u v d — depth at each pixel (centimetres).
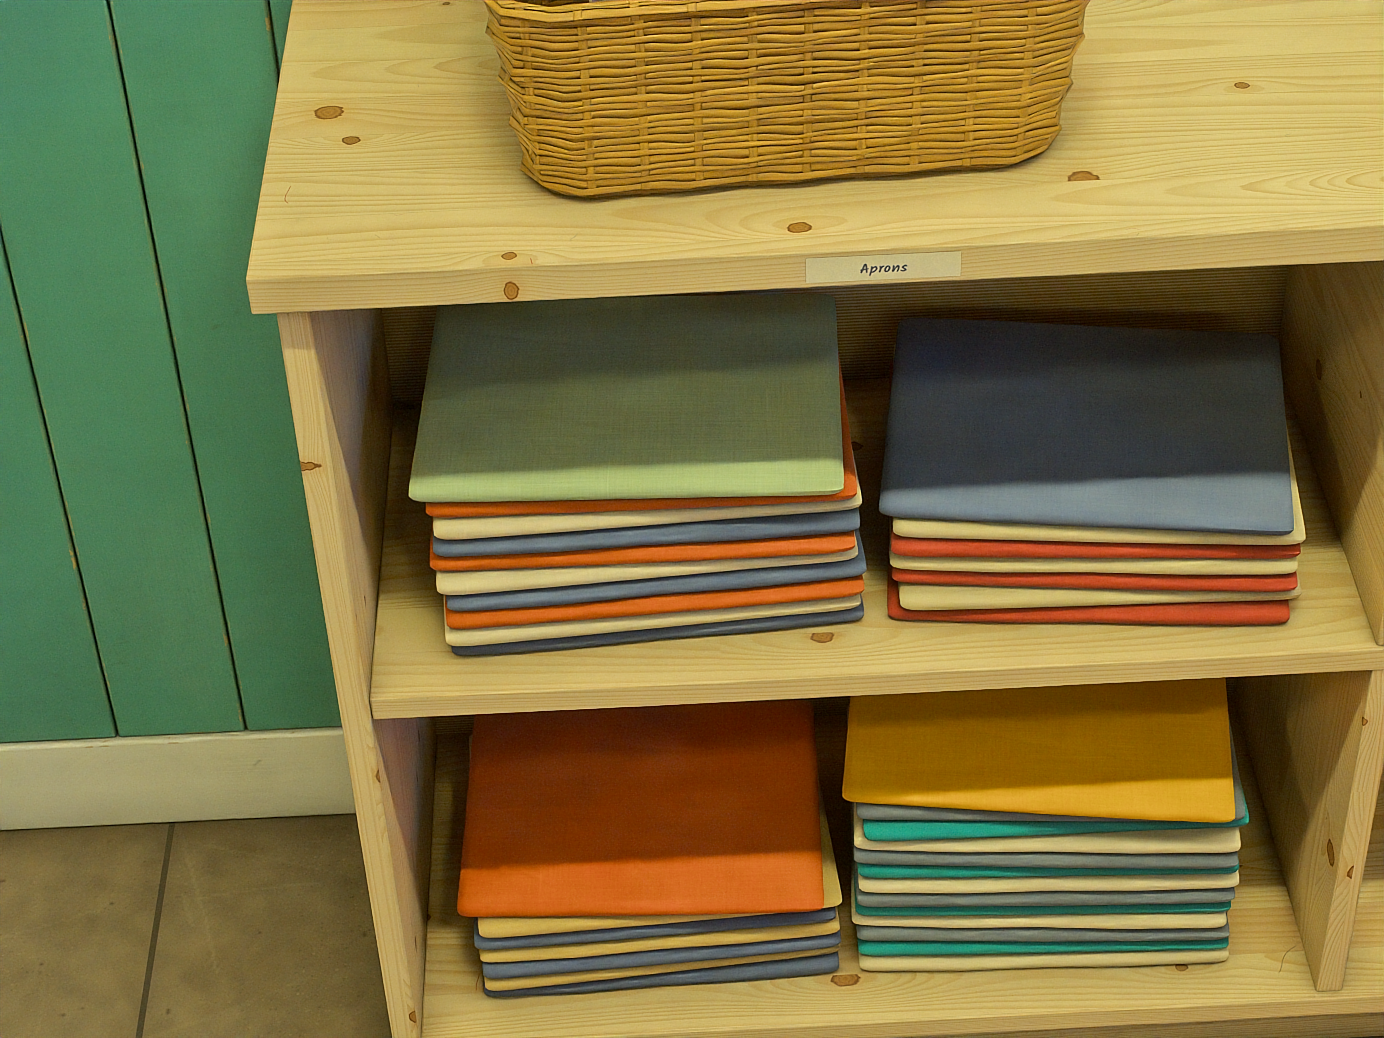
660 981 202.2
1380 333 173.4
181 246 195.1
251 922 222.8
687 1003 201.6
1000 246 154.4
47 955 220.7
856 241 154.8
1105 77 168.3
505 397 179.1
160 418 204.9
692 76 152.7
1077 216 156.1
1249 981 201.4
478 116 167.1
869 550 187.6
